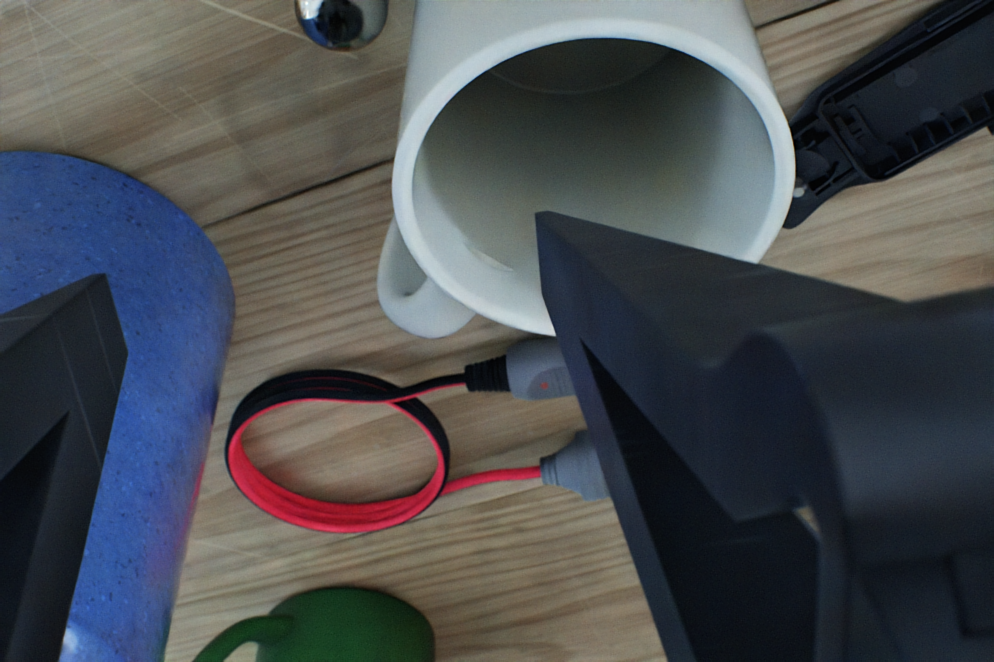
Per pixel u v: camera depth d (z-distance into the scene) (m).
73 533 0.117
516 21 0.220
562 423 0.435
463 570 0.498
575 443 0.424
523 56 0.321
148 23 0.321
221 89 0.336
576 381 0.126
